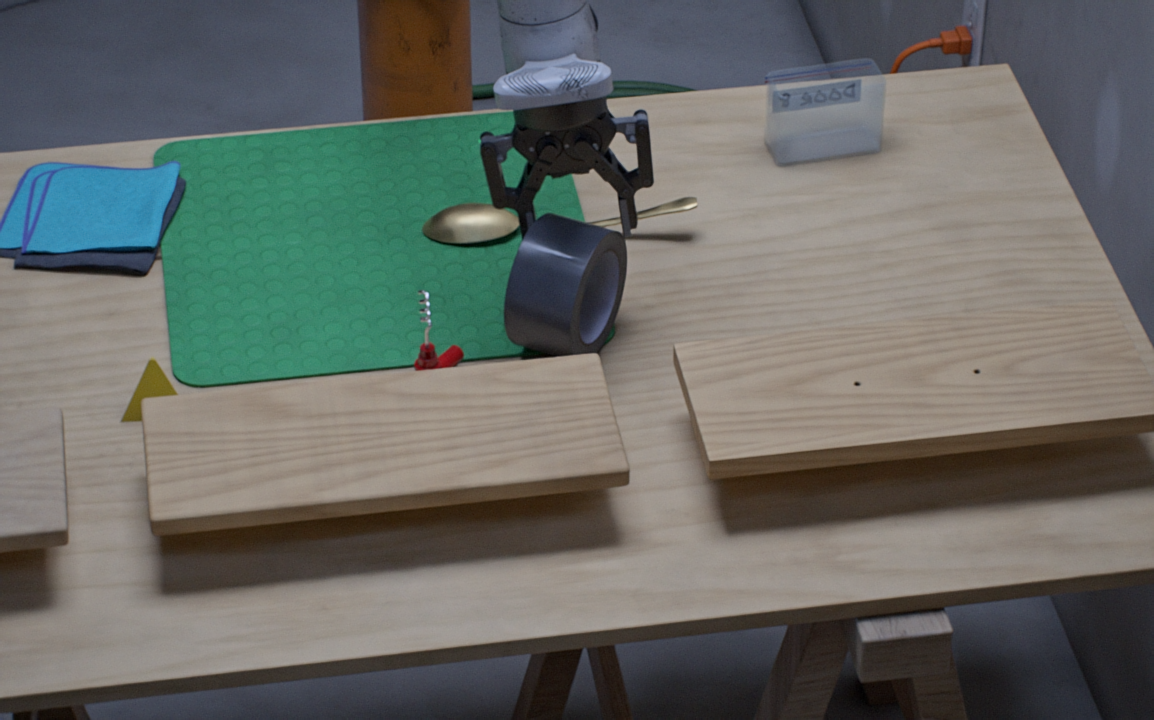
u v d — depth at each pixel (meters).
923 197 2.624
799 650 2.326
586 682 3.196
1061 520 2.288
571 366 2.325
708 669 3.212
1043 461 2.343
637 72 4.137
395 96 3.108
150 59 4.161
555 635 2.188
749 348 2.343
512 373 2.318
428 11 3.043
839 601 2.216
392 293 2.507
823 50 4.155
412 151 2.672
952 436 2.261
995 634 3.255
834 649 2.320
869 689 3.152
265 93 4.094
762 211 2.607
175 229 2.578
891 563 2.249
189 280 2.520
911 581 2.233
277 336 2.460
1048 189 2.634
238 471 2.225
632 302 2.503
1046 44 3.109
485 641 2.182
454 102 3.129
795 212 2.606
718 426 2.268
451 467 2.229
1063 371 2.321
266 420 2.272
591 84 2.267
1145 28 2.793
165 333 2.469
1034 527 2.281
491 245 2.560
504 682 3.196
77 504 2.300
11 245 2.553
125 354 2.447
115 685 2.147
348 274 2.527
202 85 4.109
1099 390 2.303
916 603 2.228
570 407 2.285
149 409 2.282
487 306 2.493
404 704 3.169
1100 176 2.973
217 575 2.237
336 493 2.206
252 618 2.200
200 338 2.458
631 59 4.163
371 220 2.589
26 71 4.136
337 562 2.248
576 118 2.326
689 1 4.284
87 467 2.334
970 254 2.558
